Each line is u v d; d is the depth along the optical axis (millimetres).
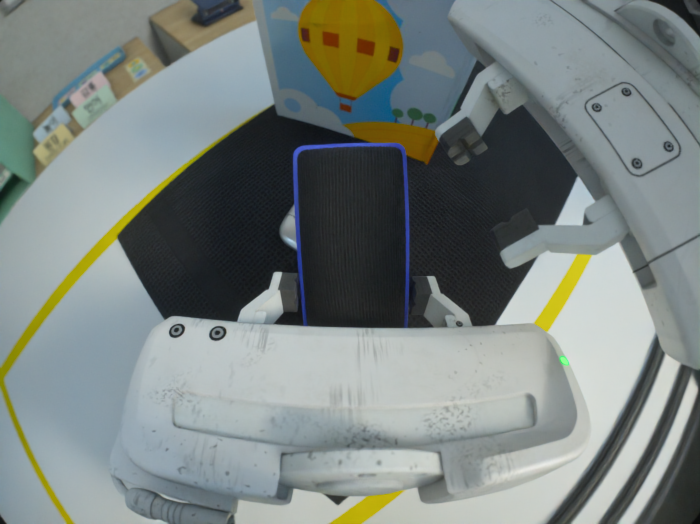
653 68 50
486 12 97
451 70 206
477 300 289
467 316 139
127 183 320
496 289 294
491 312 286
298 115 341
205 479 68
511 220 95
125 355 255
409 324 280
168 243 294
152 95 374
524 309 290
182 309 273
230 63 395
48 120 423
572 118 73
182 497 69
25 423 204
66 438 212
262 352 110
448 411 94
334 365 107
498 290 293
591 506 208
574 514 194
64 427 216
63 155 337
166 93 374
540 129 376
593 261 313
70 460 203
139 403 83
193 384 95
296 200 154
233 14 529
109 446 219
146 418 80
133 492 65
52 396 226
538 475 70
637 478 203
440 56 197
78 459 206
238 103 364
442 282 294
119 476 68
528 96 105
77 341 253
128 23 529
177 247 294
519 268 302
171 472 67
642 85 53
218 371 101
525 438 78
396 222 147
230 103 364
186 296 278
